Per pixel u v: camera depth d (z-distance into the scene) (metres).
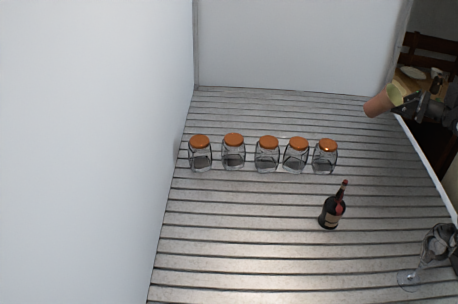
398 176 1.029
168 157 0.921
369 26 1.221
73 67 0.326
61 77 0.302
